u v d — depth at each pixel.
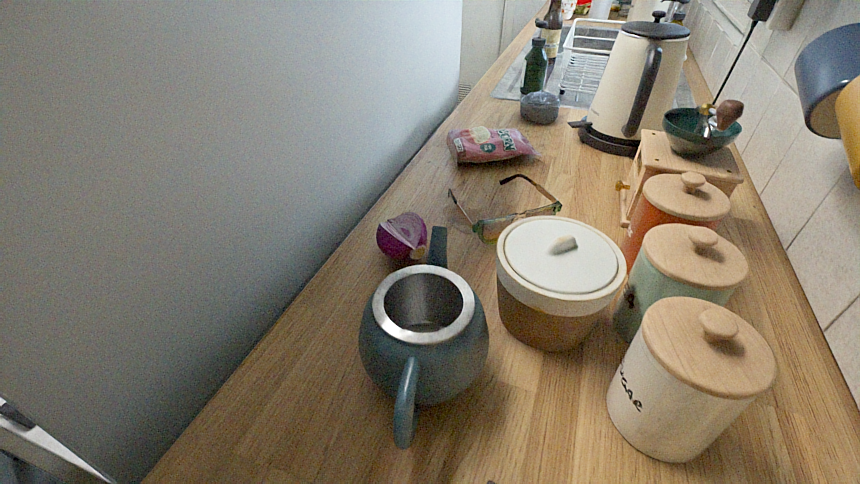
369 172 0.876
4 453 1.169
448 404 0.404
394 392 0.356
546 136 0.879
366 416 0.394
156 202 0.421
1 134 0.294
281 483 0.348
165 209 0.433
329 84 0.665
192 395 0.529
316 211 0.712
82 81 0.335
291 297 0.708
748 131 0.798
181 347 0.494
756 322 0.487
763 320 0.490
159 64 0.392
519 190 0.710
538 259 0.416
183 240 0.463
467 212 0.657
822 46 0.429
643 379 0.334
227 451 0.368
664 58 0.713
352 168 0.801
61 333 0.362
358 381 0.423
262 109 0.535
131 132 0.381
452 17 1.163
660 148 0.596
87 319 0.381
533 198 0.691
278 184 0.599
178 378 0.500
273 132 0.564
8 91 0.293
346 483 0.348
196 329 0.511
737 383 0.291
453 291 0.393
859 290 0.434
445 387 0.350
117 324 0.410
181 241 0.461
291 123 0.597
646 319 0.337
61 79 0.321
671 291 0.392
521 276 0.404
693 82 1.159
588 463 0.362
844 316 0.446
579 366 0.439
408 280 0.399
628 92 0.757
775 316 0.494
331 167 0.727
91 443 0.412
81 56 0.330
